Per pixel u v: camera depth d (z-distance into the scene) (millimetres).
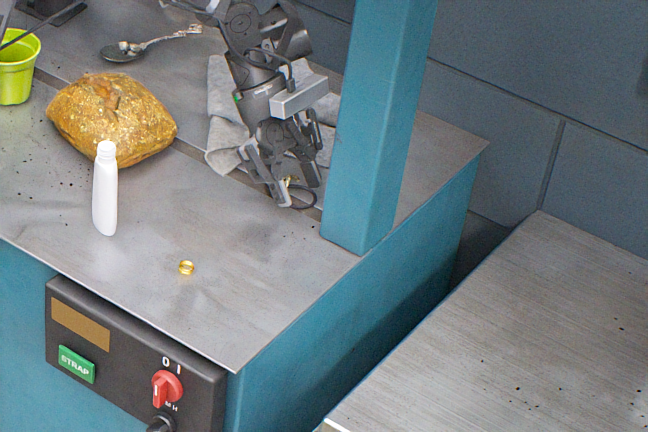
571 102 2113
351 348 2182
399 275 2194
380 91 1869
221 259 2043
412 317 2332
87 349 2054
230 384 1944
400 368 1898
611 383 1880
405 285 2236
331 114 2231
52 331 2088
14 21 2456
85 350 2059
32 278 2115
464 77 2211
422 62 1887
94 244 2065
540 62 2113
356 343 2189
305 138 2107
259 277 2017
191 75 2348
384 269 2134
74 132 2171
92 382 2073
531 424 1831
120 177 2169
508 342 1931
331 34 2334
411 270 2225
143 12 2475
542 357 1912
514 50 2130
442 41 2204
